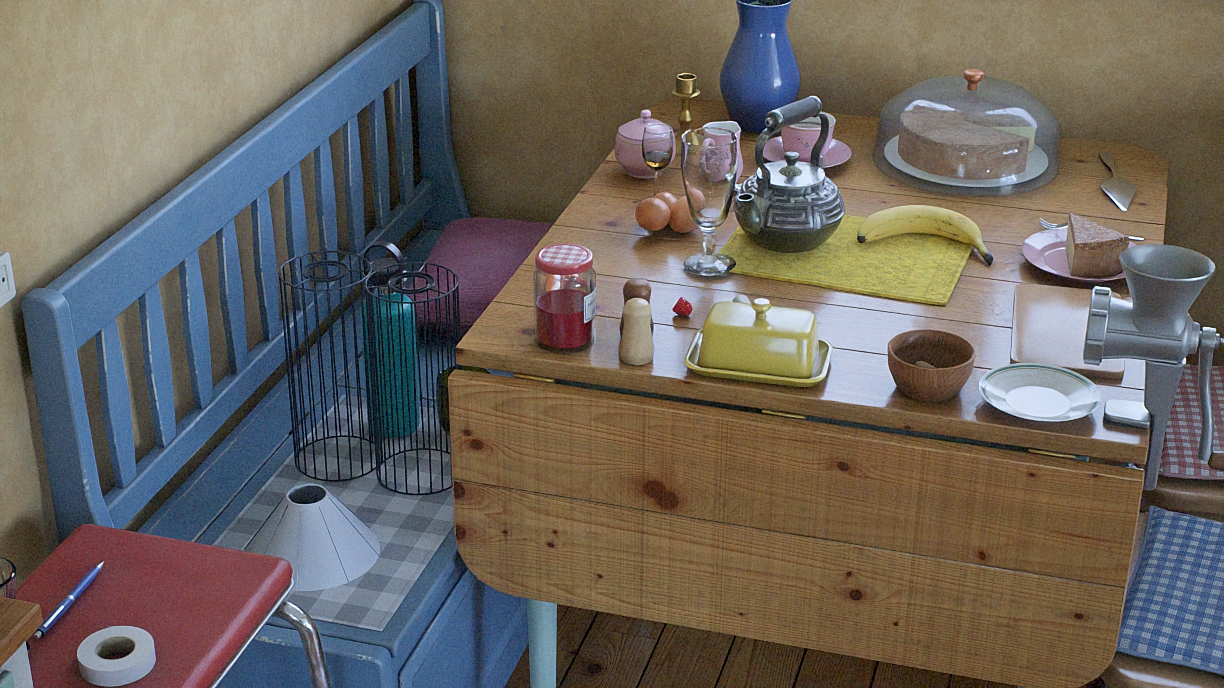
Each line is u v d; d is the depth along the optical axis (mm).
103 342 2198
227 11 2469
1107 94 2834
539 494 2239
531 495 2242
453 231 3008
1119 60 2806
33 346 2082
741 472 2142
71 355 2090
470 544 2302
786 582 2193
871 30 2895
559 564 2277
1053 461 2035
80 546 2063
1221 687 2107
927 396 2085
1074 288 2336
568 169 3155
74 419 2114
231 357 2543
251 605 1971
